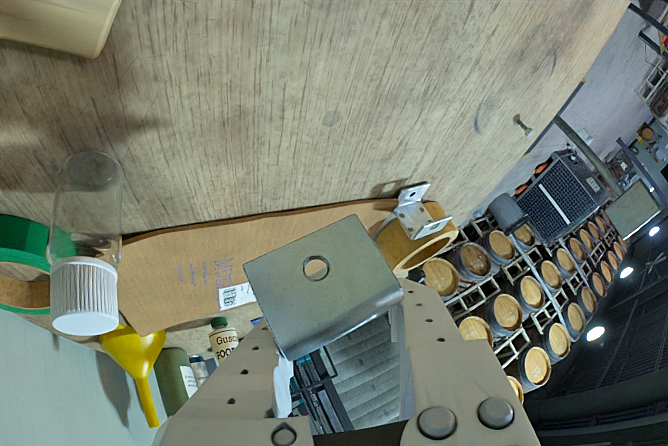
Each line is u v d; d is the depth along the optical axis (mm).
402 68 151
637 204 707
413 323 75
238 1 87
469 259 3710
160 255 193
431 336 68
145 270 199
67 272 72
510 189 3920
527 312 3454
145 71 92
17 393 128
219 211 191
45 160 91
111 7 56
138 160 125
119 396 352
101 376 324
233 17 92
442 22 130
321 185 219
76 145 98
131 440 311
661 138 7274
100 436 236
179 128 124
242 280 290
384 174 244
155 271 207
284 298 76
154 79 97
